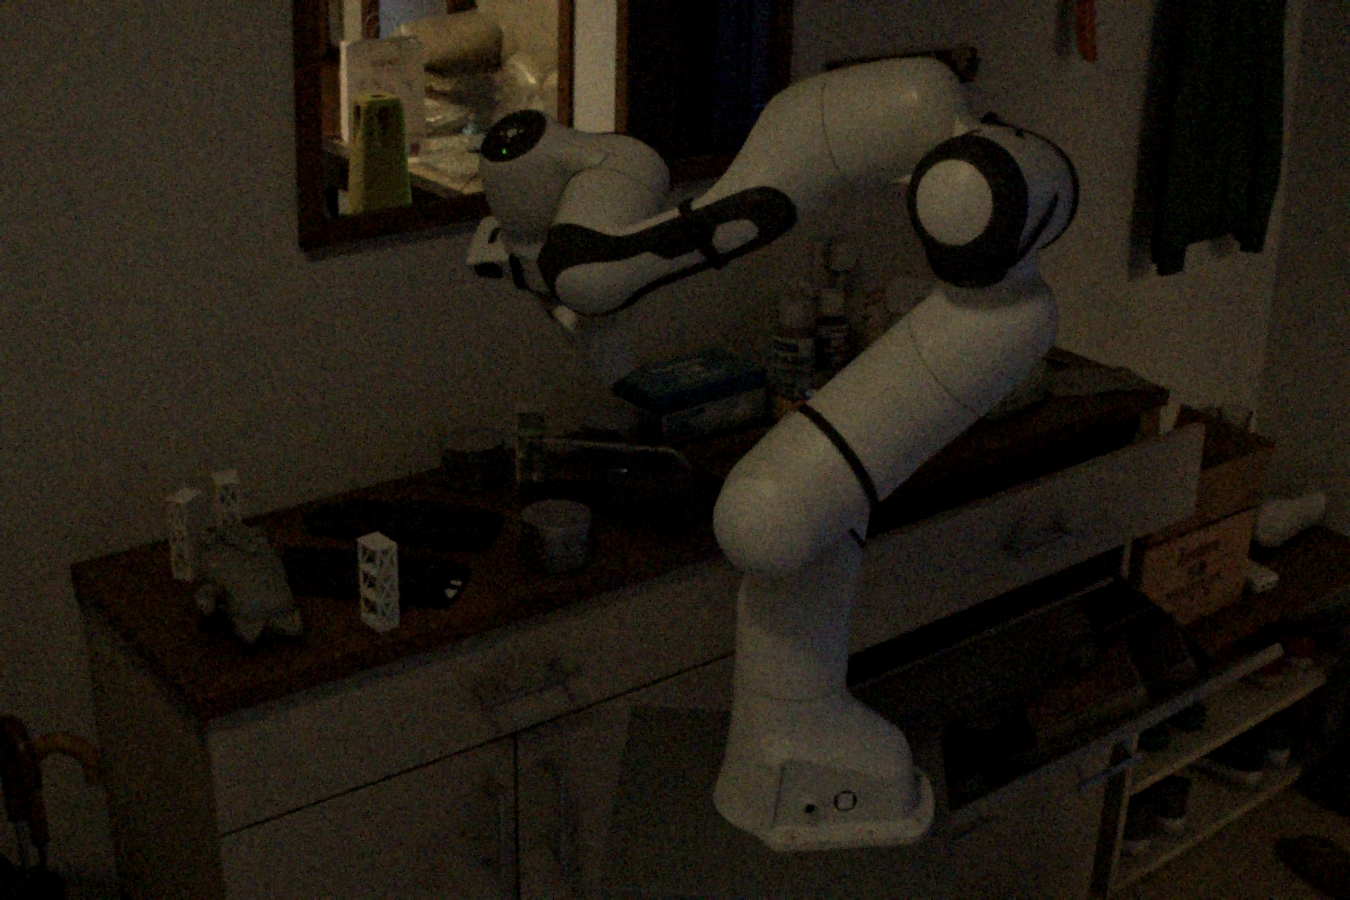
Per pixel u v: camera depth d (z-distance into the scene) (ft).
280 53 6.530
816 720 5.699
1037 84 9.185
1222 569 9.783
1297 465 11.291
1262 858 10.233
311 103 6.609
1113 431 8.691
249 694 5.798
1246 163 10.150
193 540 6.422
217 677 5.827
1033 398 8.275
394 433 7.353
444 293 7.306
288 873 6.152
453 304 7.349
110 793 6.863
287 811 6.075
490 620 6.346
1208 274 10.663
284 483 7.092
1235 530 9.746
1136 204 10.006
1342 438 10.967
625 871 5.596
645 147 5.712
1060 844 9.243
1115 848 9.621
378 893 6.435
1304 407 11.161
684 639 7.029
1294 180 10.874
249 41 6.436
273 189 6.683
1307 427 11.171
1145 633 8.833
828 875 5.597
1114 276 10.064
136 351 6.520
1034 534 7.761
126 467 6.629
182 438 6.746
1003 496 7.562
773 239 5.349
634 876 5.573
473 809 6.604
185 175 6.437
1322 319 10.918
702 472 7.375
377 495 7.206
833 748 5.721
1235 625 9.728
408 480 7.351
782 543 5.228
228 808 5.915
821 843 5.722
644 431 7.703
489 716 6.521
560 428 7.889
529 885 6.900
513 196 5.692
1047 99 9.268
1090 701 8.091
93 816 6.956
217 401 6.796
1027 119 9.213
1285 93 10.671
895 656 9.709
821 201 5.317
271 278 6.790
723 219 5.294
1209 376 10.986
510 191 5.679
